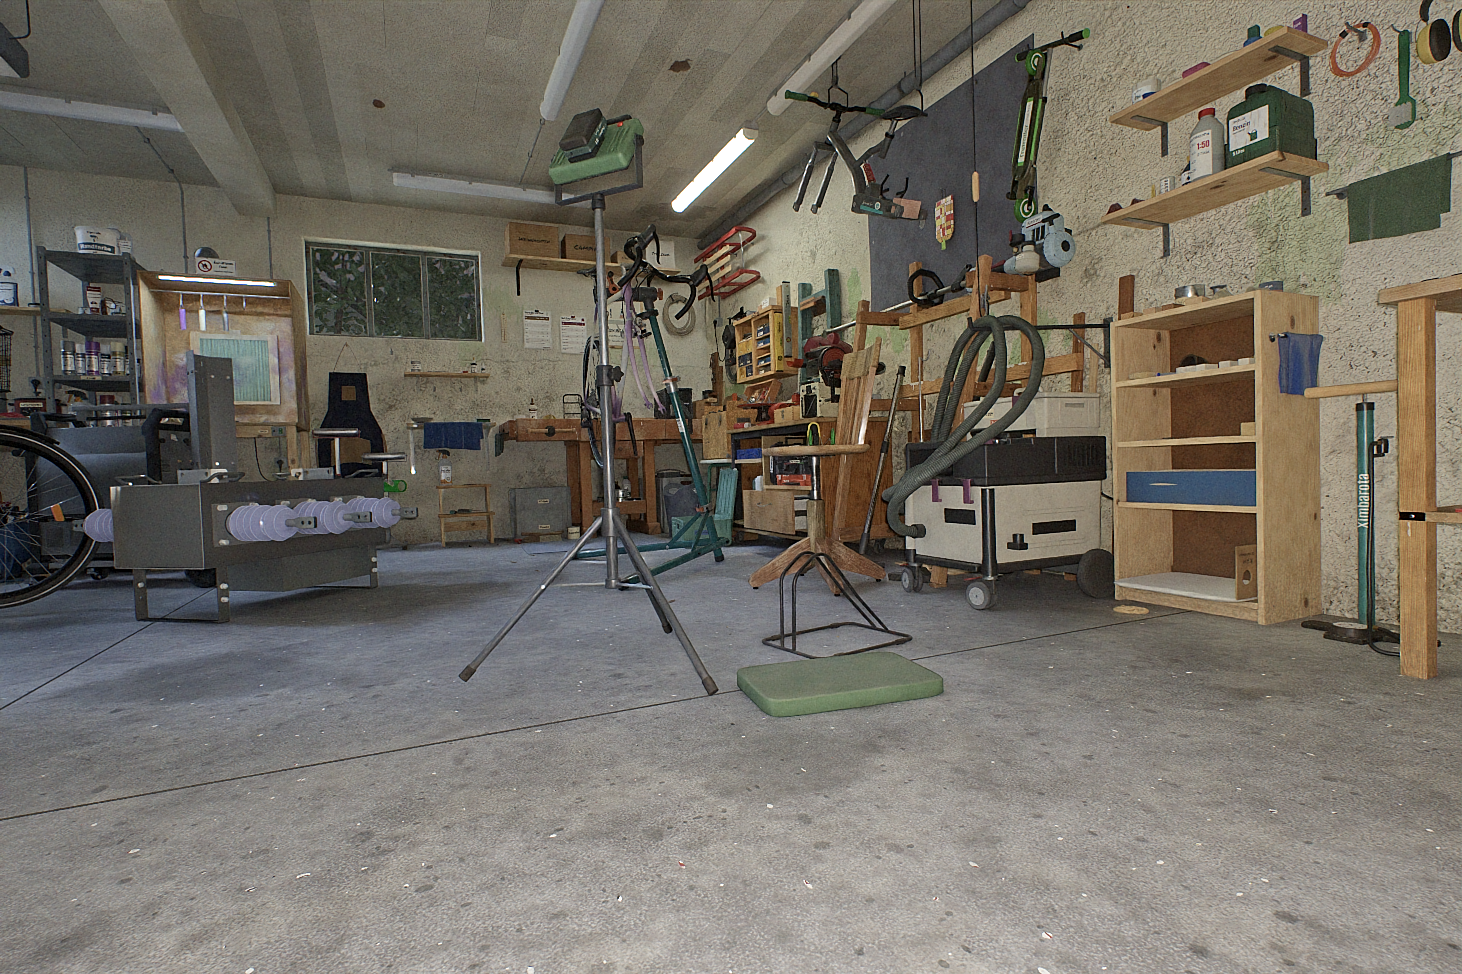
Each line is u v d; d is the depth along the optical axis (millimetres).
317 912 822
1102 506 2786
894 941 739
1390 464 1963
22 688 1788
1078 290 2845
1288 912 764
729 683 1635
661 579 3197
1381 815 958
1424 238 1876
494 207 5291
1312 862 855
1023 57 2941
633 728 1371
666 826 992
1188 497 2204
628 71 3542
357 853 948
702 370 6212
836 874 863
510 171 4669
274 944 768
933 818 990
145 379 4160
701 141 4330
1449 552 1855
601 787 1121
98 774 1237
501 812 1049
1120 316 2641
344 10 3007
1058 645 1866
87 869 931
